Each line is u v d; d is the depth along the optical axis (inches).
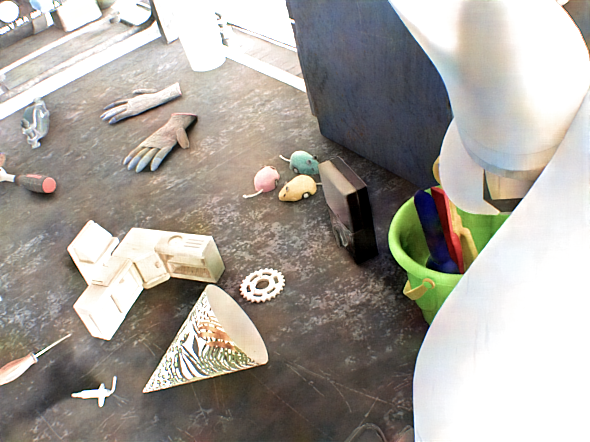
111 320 38.69
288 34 120.70
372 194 43.85
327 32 41.90
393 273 37.80
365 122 44.37
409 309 35.44
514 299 6.38
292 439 30.67
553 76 9.62
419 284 31.03
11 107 68.37
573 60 9.80
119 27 76.10
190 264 40.01
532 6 8.97
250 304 38.36
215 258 40.02
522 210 6.91
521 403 6.23
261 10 134.18
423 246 34.86
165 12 71.02
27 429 34.23
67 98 67.86
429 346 7.77
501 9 8.46
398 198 42.94
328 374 33.25
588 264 5.65
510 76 9.23
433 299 31.09
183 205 47.58
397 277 37.49
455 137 15.83
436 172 28.66
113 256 40.00
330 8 40.03
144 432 32.69
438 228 27.53
